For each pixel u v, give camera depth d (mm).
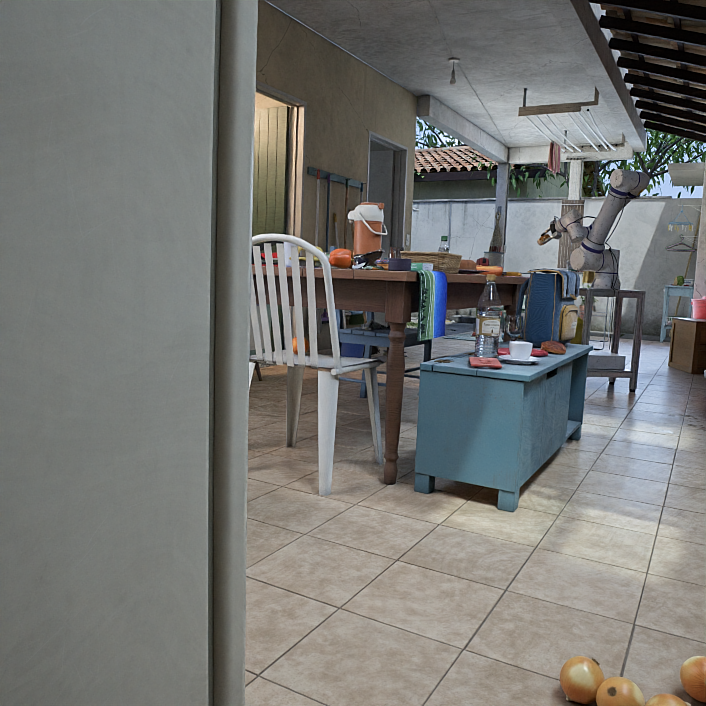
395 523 1946
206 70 537
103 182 459
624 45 5387
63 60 420
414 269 2433
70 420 455
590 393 4371
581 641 1327
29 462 429
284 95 4859
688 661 1145
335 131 5540
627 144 8563
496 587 1559
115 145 465
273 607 1426
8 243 401
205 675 614
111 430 488
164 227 515
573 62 5571
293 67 4927
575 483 2394
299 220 5222
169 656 567
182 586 574
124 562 511
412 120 6839
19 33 391
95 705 497
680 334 5832
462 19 4753
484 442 2092
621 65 5883
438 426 2169
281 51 4778
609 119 7460
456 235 11211
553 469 2564
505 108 7224
